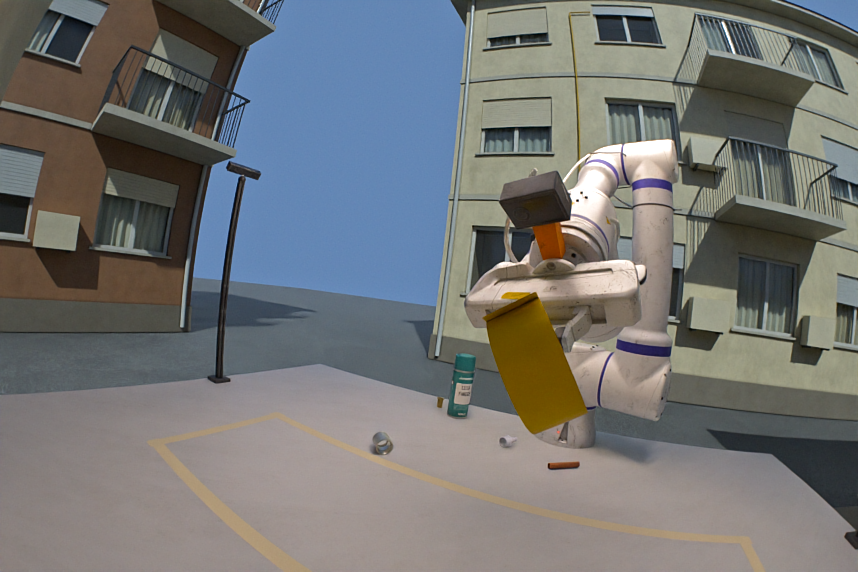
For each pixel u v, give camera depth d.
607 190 0.749
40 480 0.288
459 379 1.034
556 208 0.322
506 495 0.593
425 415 1.038
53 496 0.277
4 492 0.213
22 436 0.353
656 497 0.545
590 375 0.825
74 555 0.208
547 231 0.353
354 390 1.209
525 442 0.876
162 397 0.781
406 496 0.568
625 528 0.454
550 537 0.453
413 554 0.408
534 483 0.643
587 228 0.370
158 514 0.358
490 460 0.752
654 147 0.686
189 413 0.734
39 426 0.412
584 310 0.294
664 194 0.691
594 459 0.764
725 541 0.343
